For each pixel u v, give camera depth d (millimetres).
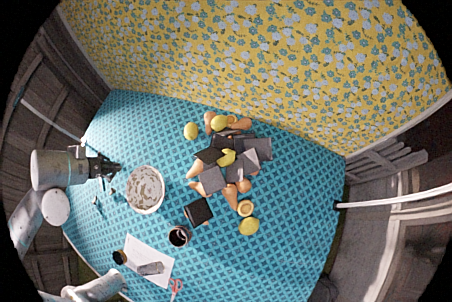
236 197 605
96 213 566
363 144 526
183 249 560
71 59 470
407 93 168
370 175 1035
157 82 672
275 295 494
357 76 275
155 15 272
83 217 544
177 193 634
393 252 454
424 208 287
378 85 244
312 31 232
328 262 1182
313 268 535
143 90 783
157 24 313
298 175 676
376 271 532
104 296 267
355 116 419
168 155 683
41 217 115
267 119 713
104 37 330
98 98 1161
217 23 302
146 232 570
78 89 789
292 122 654
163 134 715
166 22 307
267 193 648
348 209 1340
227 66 472
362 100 337
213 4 237
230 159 611
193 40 382
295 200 641
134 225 574
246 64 438
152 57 487
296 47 304
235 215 616
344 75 303
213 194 640
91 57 459
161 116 747
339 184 668
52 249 499
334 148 687
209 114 681
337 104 424
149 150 687
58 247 626
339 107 431
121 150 682
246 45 361
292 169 684
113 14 218
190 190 640
